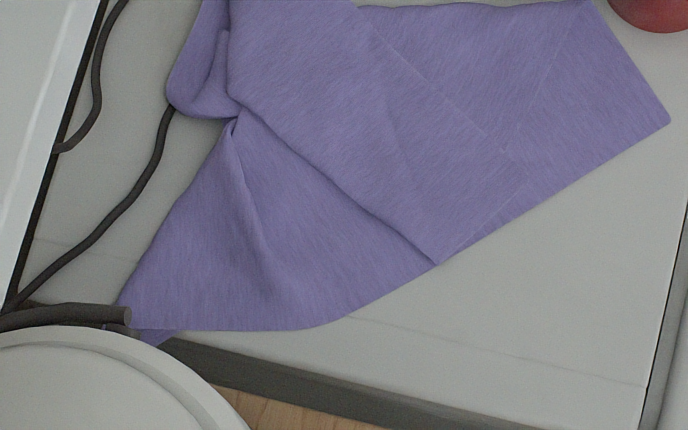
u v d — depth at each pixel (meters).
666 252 0.912
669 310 0.919
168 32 0.971
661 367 0.911
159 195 0.943
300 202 0.930
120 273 0.932
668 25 0.933
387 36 0.955
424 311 0.913
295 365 0.913
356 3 0.967
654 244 0.914
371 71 0.949
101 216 0.942
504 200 0.924
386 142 0.938
